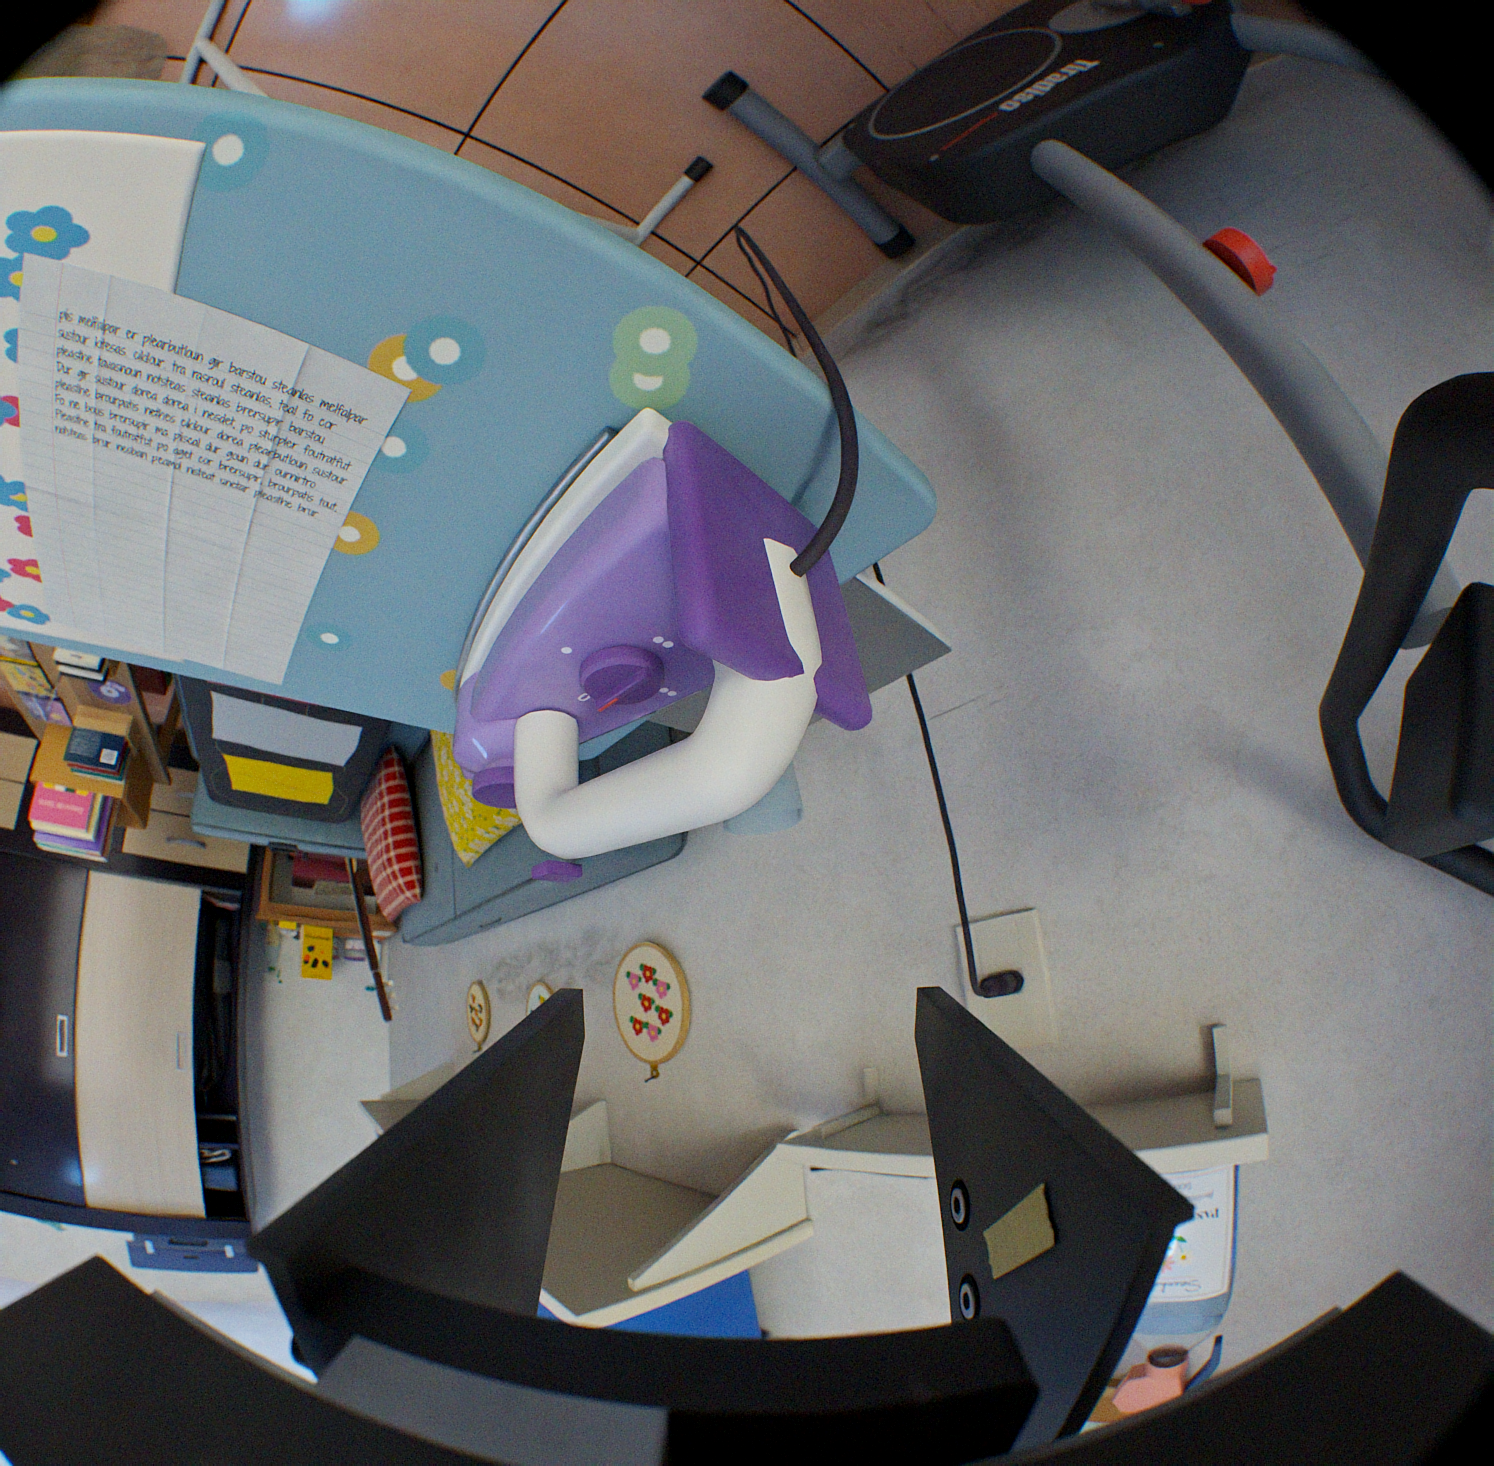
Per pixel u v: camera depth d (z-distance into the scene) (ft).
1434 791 0.306
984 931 1.539
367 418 0.523
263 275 0.316
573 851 0.744
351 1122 7.028
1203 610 1.152
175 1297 3.884
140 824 3.522
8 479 0.346
